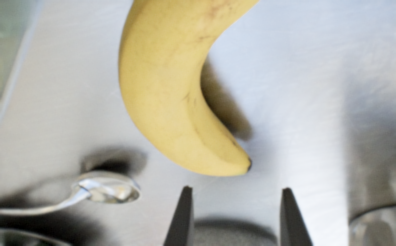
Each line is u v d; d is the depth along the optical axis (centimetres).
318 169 32.3
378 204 34.9
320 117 28.0
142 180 36.5
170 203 38.9
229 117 29.1
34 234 44.0
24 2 23.9
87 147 33.8
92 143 33.3
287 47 24.0
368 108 26.8
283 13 22.4
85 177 34.8
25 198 41.7
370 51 23.5
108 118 30.8
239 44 24.3
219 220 40.2
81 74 27.7
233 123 29.5
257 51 24.5
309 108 27.5
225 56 25.1
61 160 35.7
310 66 24.8
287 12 22.3
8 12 24.6
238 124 29.5
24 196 41.4
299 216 13.7
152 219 41.7
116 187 37.3
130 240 46.0
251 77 26.1
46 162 36.3
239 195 36.4
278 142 30.4
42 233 46.5
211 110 28.8
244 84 26.6
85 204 41.1
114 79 27.7
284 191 14.5
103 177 34.0
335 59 24.2
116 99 29.1
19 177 38.7
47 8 24.0
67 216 43.5
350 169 31.8
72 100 29.7
